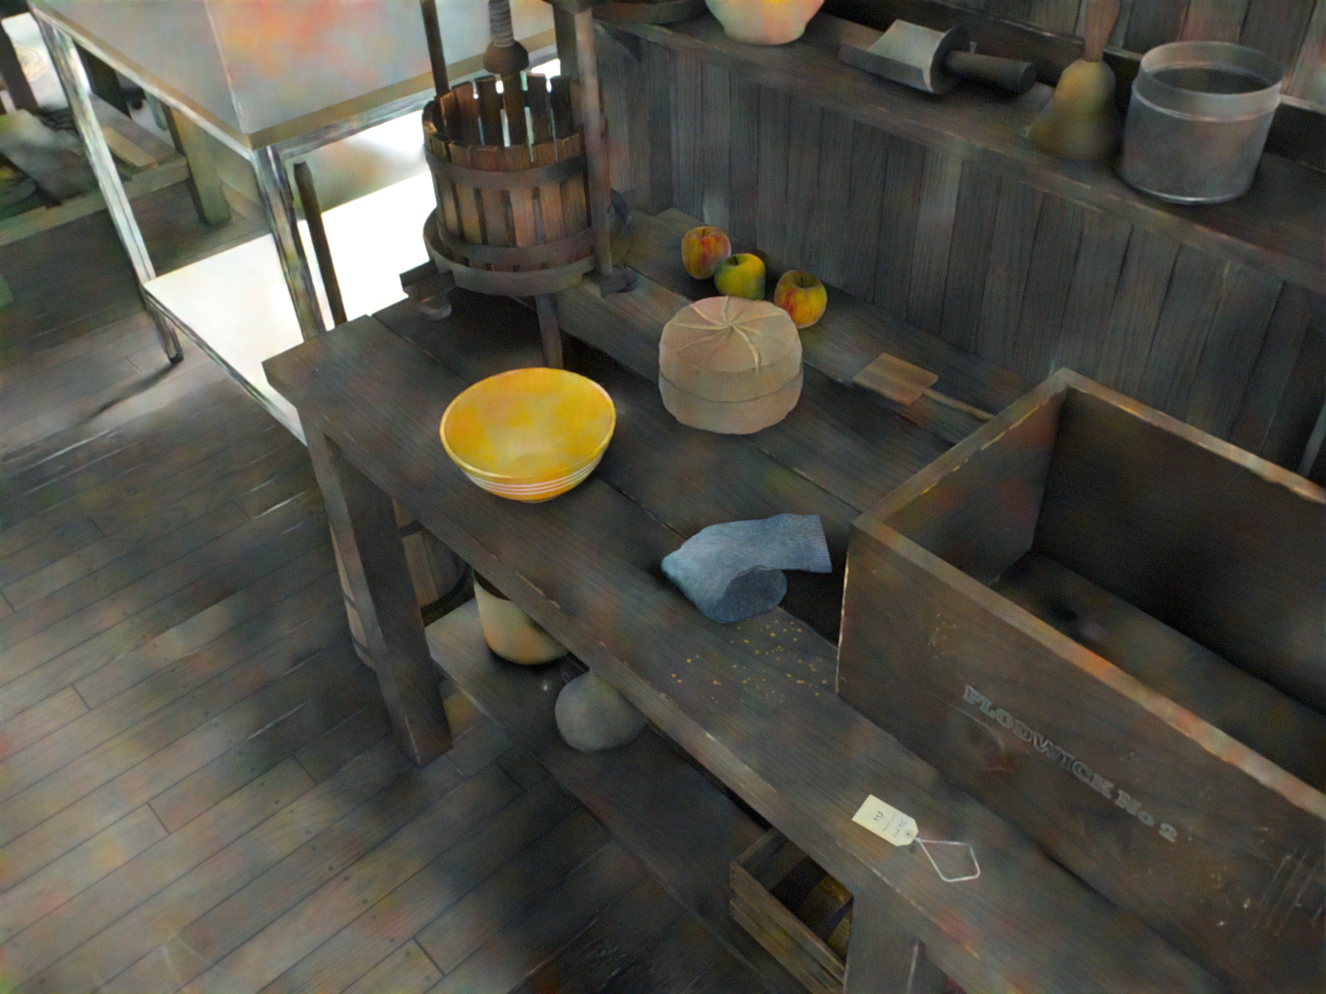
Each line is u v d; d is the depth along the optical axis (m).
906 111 1.214
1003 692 0.930
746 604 1.196
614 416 1.306
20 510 2.581
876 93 1.248
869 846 1.000
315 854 1.928
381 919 1.840
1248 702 1.081
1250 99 0.994
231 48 1.743
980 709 0.962
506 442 1.382
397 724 2.003
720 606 1.189
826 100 1.268
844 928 1.519
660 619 1.197
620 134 1.905
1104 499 1.134
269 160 1.889
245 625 2.306
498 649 1.910
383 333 1.598
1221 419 1.343
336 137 1.938
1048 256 1.409
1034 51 1.237
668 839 1.672
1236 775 0.792
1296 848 0.784
